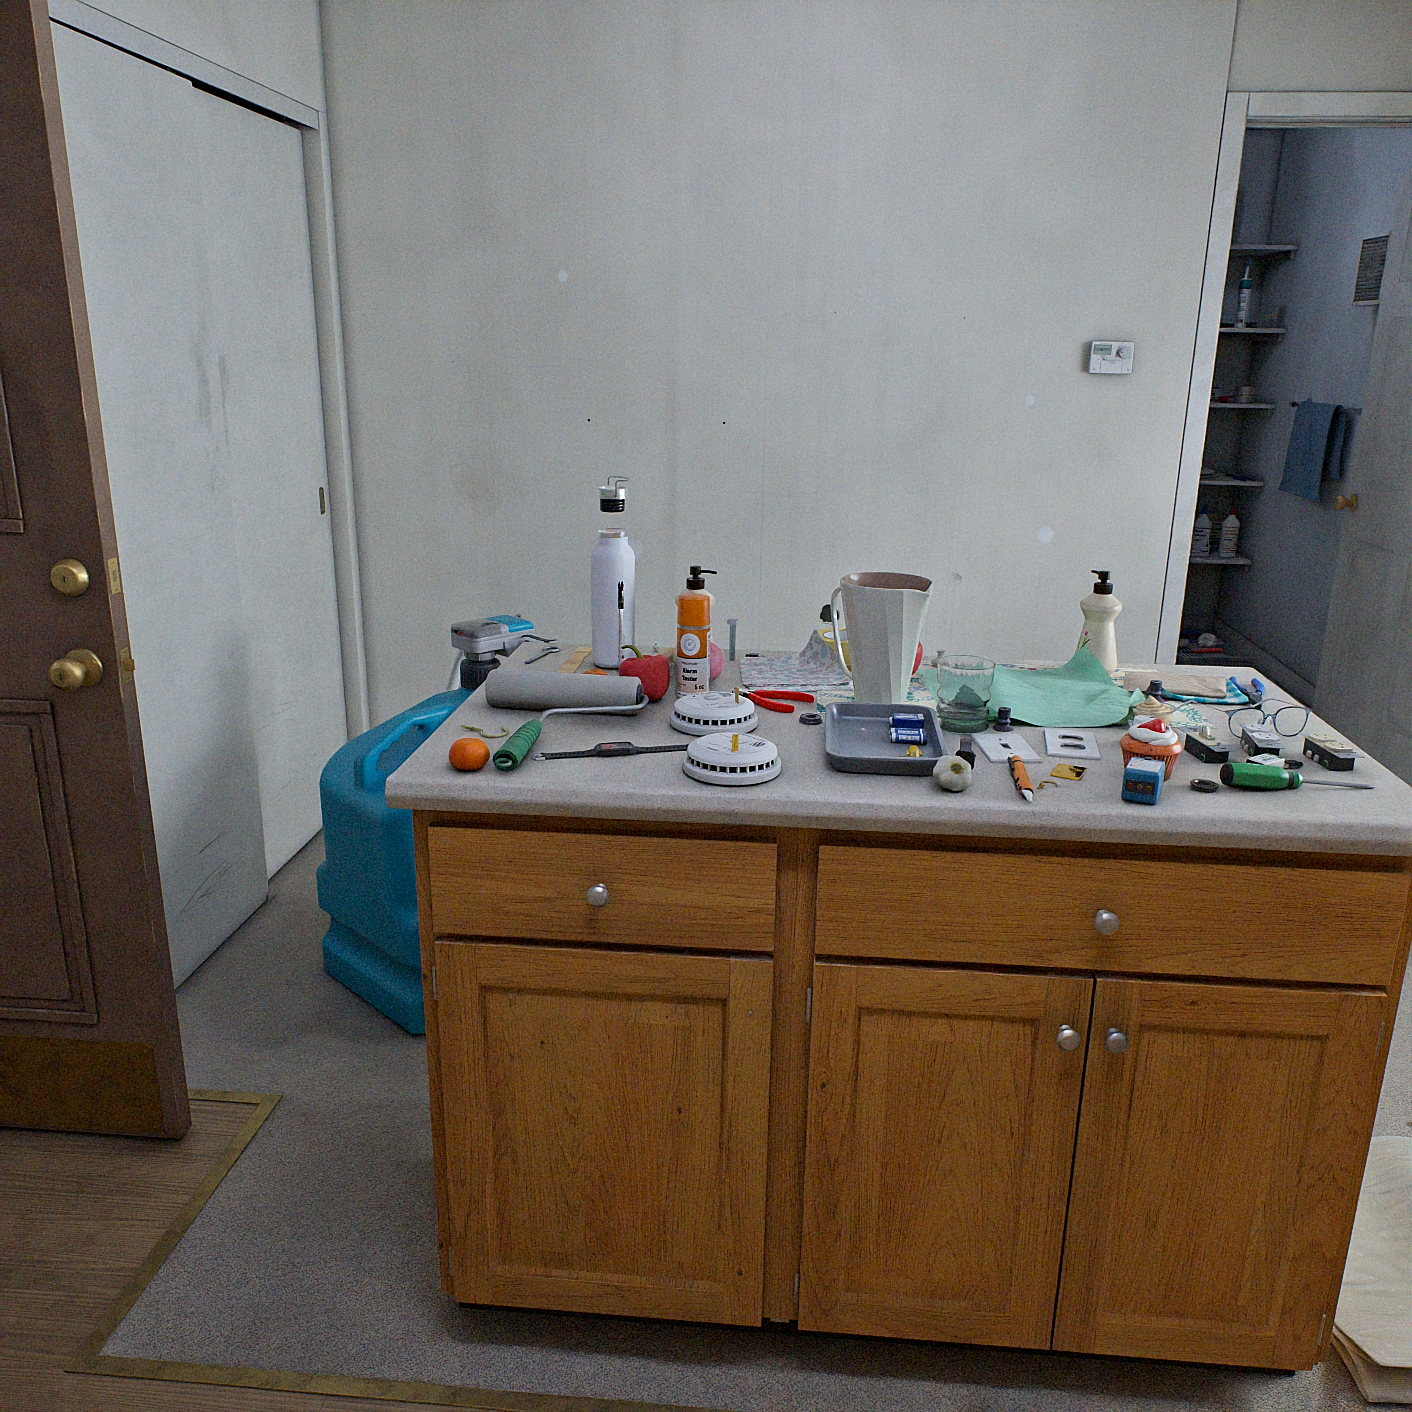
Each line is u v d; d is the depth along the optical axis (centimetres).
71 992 218.8
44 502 192.4
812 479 356.6
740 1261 170.4
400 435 363.8
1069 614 361.2
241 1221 207.1
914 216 333.4
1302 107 317.5
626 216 340.2
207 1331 184.1
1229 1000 152.2
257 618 320.9
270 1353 180.3
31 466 190.9
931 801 147.8
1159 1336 167.7
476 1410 171.3
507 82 332.9
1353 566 439.5
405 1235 204.4
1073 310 336.7
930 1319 170.4
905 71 323.3
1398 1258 200.4
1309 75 316.3
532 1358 180.1
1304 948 149.2
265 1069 250.0
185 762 278.2
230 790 300.6
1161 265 331.4
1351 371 489.7
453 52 332.0
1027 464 349.8
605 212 340.4
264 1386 174.3
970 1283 168.1
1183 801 149.5
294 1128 231.5
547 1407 171.6
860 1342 183.9
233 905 304.6
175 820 274.8
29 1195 212.6
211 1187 214.8
